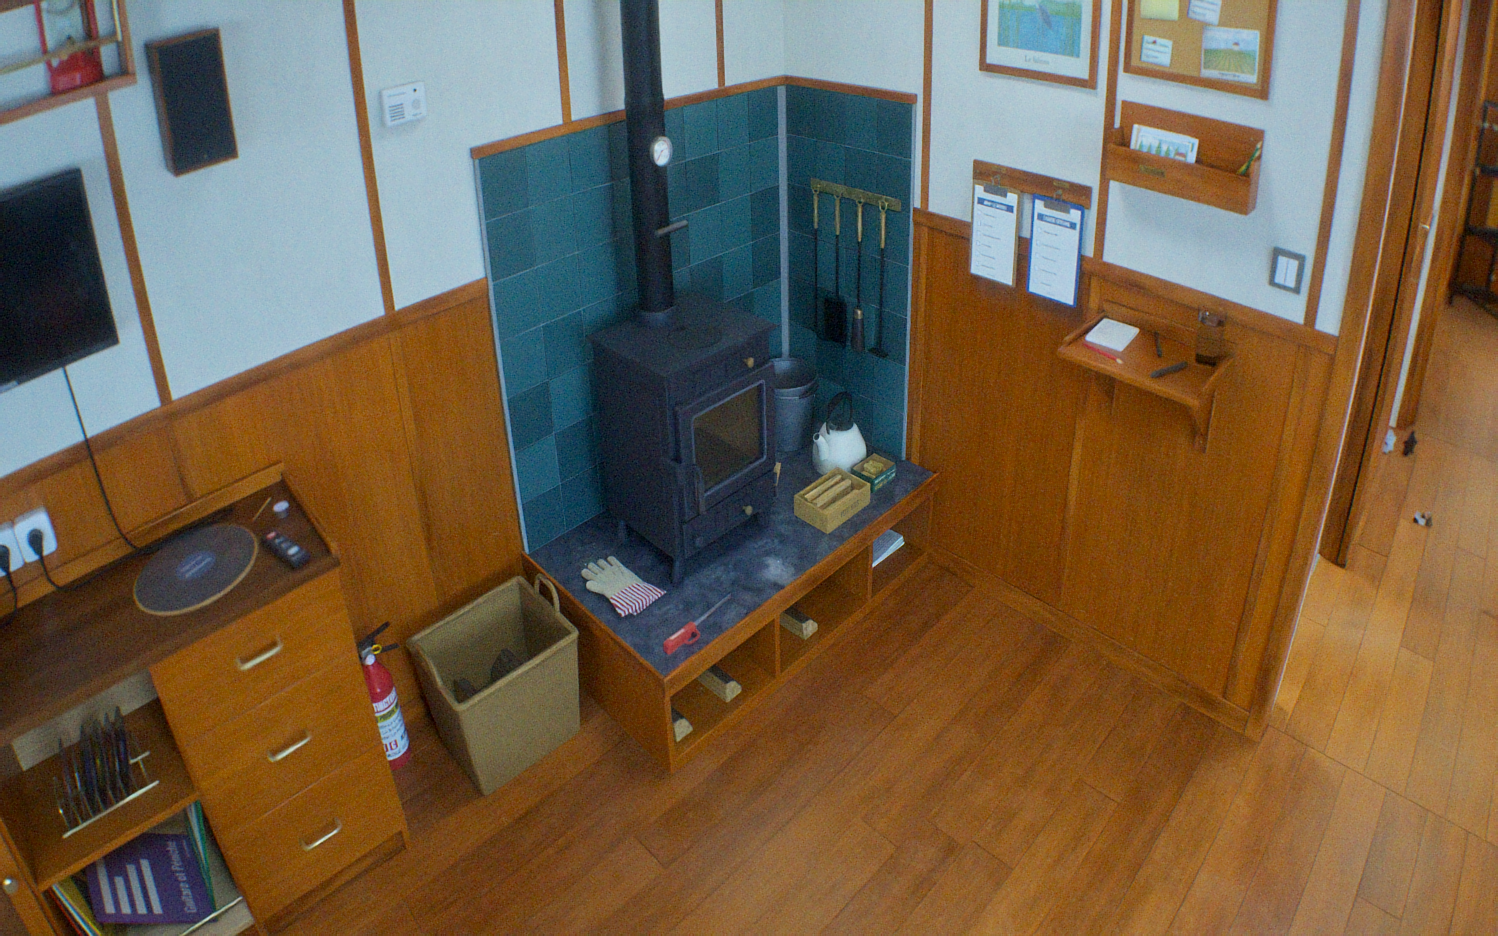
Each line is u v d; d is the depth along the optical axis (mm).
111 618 1634
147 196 1704
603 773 2430
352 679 1940
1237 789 2236
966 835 2210
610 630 2424
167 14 1633
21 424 1597
